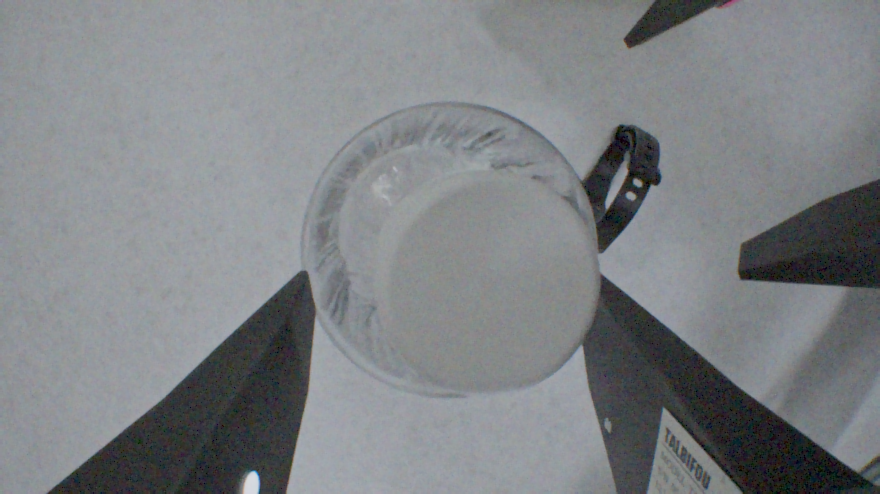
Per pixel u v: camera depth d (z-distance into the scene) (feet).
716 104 0.881
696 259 0.942
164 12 0.897
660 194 0.922
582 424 1.024
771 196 0.908
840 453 1.015
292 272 0.991
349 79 0.911
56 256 1.019
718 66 0.866
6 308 1.060
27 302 1.050
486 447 1.045
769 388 0.988
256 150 0.946
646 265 0.950
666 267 0.949
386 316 0.215
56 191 0.987
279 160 0.948
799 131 0.877
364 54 0.901
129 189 0.976
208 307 1.017
